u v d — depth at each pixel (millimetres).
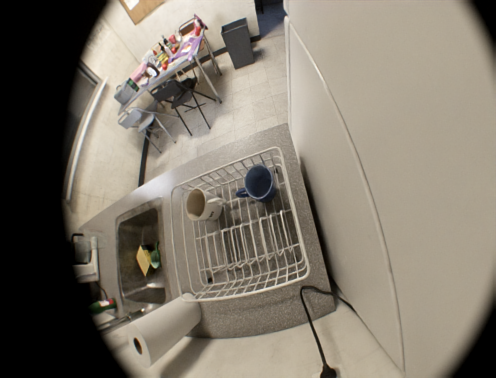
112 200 858
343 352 193
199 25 1108
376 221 139
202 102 1742
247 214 422
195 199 351
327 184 299
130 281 376
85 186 513
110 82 808
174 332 203
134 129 1313
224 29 1466
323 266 375
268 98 1689
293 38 261
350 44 105
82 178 481
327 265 502
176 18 1205
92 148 621
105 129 804
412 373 61
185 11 1200
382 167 113
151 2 800
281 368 195
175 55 1028
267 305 346
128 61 1074
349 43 106
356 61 107
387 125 94
